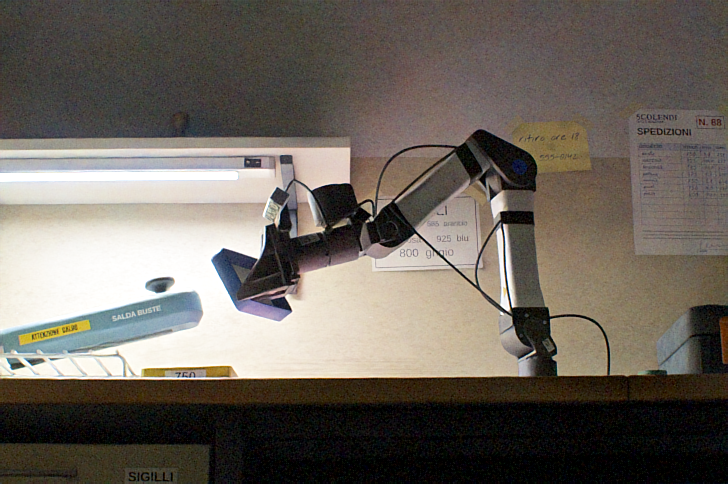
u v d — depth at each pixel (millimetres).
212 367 2013
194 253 2647
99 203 2666
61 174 2421
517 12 2797
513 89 2749
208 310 2617
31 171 2414
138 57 2759
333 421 1968
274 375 2584
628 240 2665
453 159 2270
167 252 2647
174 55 2761
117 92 2737
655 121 2733
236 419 1962
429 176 2255
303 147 2391
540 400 1927
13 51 2760
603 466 2484
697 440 2329
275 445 2317
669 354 2361
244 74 2751
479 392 1927
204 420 2070
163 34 2773
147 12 2787
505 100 2743
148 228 2660
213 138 2393
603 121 2733
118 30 2775
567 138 2720
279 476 2472
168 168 2417
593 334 2613
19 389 1919
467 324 2615
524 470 2480
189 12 2788
